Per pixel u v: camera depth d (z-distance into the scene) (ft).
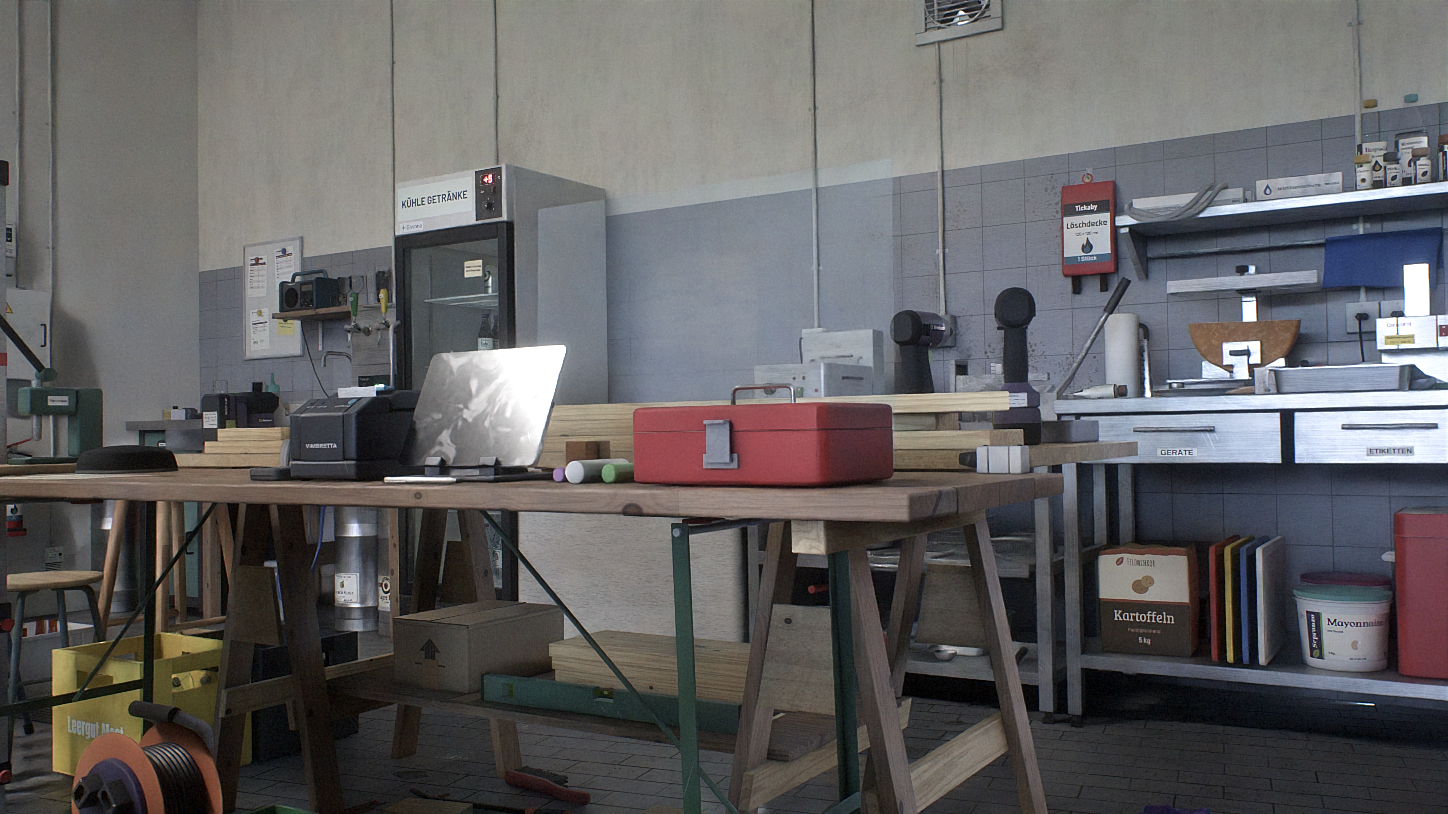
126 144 20.326
